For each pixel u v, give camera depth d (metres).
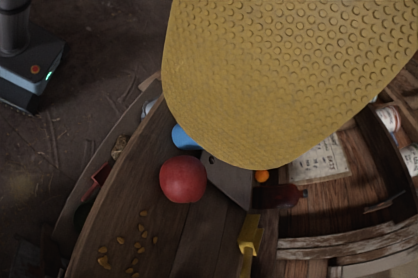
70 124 0.697
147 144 0.212
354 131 0.593
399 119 0.289
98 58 0.909
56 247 0.298
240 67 0.060
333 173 0.484
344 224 0.385
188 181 0.177
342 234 0.323
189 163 0.190
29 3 0.183
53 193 0.523
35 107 0.465
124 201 0.159
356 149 0.535
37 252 0.272
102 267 0.103
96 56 0.894
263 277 0.364
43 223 0.415
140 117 0.915
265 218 0.532
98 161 0.631
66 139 0.662
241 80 0.063
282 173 0.732
